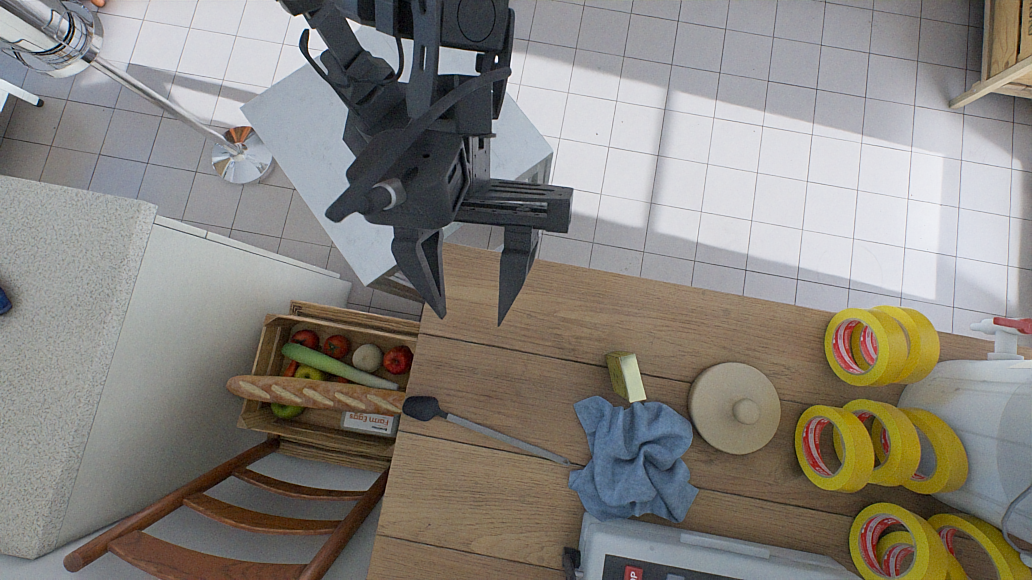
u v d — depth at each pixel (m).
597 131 1.619
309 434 0.951
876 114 1.630
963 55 1.663
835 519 0.595
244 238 1.563
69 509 0.662
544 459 0.605
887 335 0.519
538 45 1.664
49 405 0.651
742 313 0.631
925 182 1.596
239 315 0.971
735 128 1.622
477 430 0.601
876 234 1.570
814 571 0.519
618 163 1.603
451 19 0.223
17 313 0.668
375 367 1.005
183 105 1.628
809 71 1.652
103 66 1.043
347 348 1.018
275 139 0.832
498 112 0.277
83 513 0.686
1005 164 1.606
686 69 1.652
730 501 0.597
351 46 0.586
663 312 0.631
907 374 0.531
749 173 1.599
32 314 0.668
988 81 1.497
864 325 0.604
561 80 1.645
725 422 0.587
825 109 1.632
